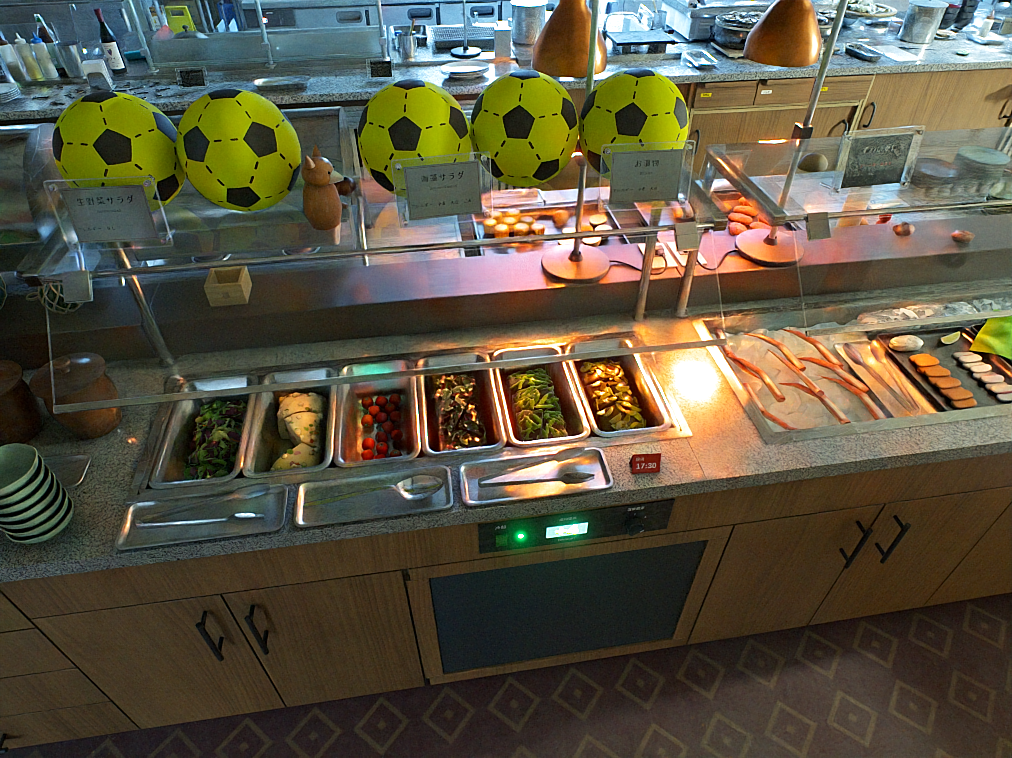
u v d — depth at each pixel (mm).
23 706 1436
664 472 1258
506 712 1727
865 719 1710
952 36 3951
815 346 1605
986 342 1589
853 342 1614
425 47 3728
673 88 1105
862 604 1764
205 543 1137
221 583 1240
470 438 1369
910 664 1820
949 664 1819
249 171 1026
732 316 1643
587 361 1586
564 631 1607
